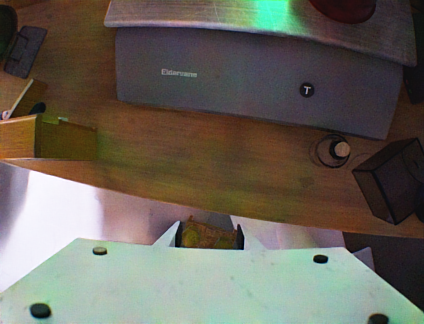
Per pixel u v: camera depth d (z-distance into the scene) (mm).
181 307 70
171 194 403
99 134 422
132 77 355
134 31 328
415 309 57
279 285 84
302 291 79
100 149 421
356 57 289
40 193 1422
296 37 285
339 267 96
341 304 69
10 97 456
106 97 422
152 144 409
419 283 1111
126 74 355
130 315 63
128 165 414
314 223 374
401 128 357
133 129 414
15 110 304
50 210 1410
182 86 349
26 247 1439
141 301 71
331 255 108
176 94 356
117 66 352
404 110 356
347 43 272
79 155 373
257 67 319
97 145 422
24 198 1442
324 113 328
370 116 315
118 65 351
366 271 89
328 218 371
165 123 407
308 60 301
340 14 261
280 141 383
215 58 324
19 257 1450
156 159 407
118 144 417
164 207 1313
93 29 430
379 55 270
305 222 376
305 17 279
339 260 102
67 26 440
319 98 320
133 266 95
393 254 1147
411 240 1133
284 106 335
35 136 280
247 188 388
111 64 422
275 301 74
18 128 283
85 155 389
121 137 416
